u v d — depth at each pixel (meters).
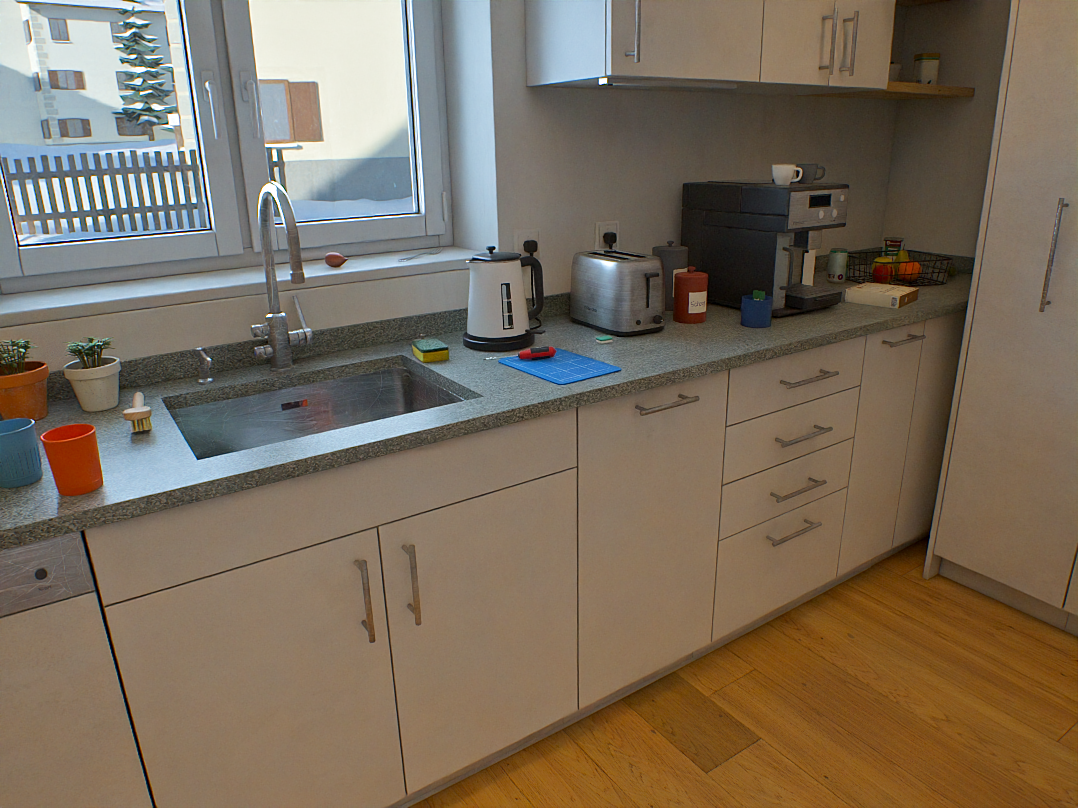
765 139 2.501
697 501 1.847
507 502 1.514
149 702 1.205
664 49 1.745
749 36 1.881
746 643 2.189
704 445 1.807
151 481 1.140
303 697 1.365
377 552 1.374
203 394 1.577
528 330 1.845
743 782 1.708
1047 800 1.621
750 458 1.921
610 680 1.839
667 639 1.924
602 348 1.825
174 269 1.836
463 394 1.574
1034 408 2.088
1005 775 1.694
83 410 1.465
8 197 1.620
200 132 1.776
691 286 2.018
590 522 1.659
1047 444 2.077
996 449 2.201
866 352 2.095
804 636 2.212
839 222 2.116
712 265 2.242
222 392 1.599
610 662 1.821
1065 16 1.832
